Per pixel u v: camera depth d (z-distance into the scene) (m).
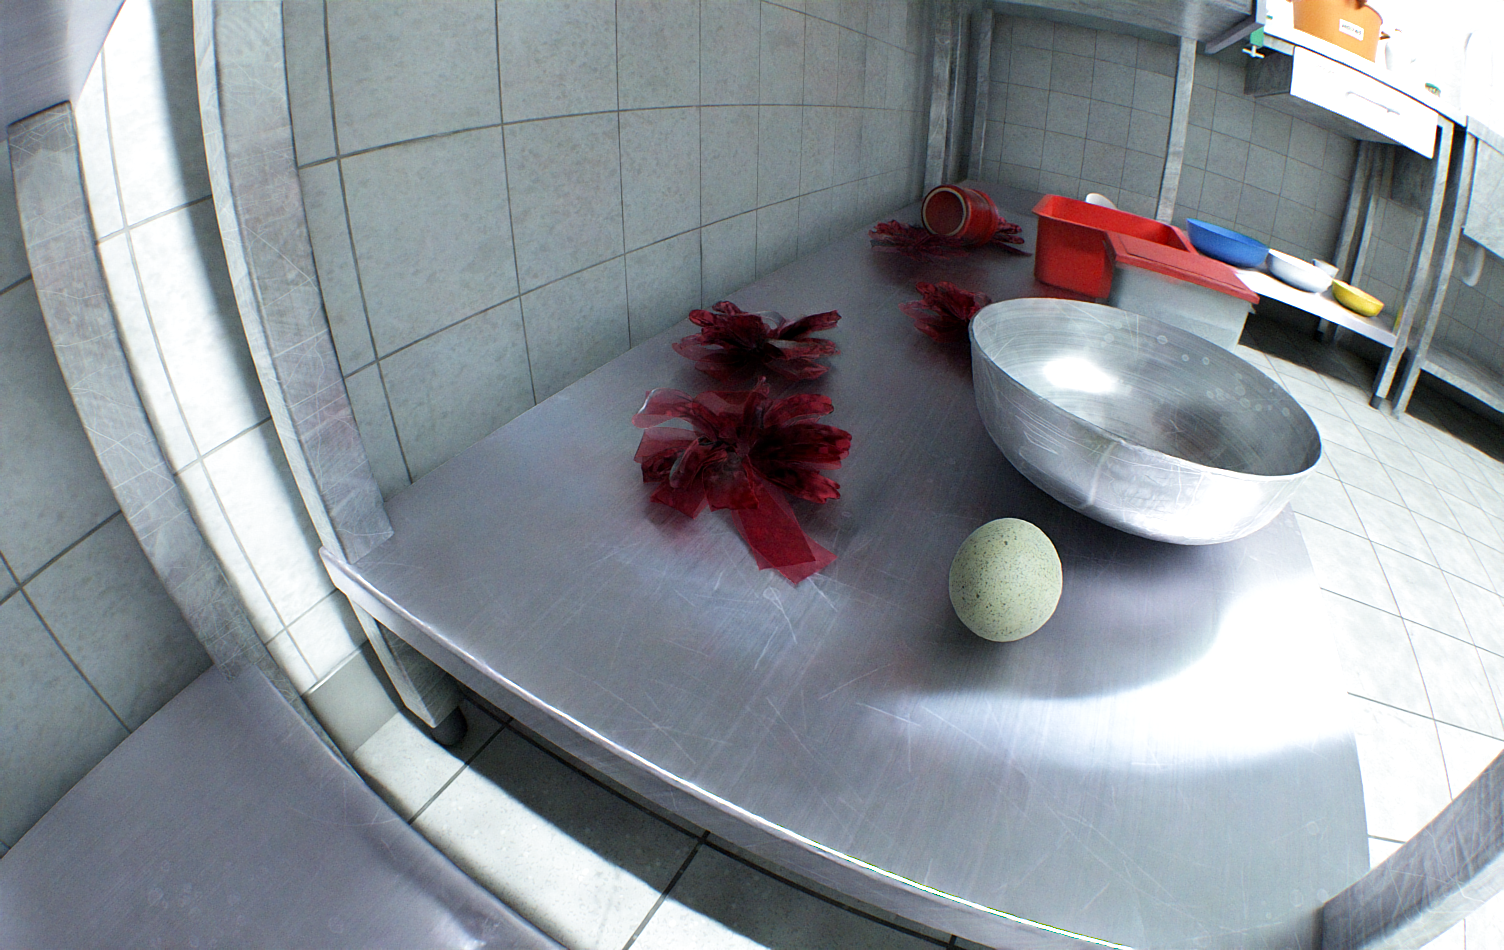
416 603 0.324
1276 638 0.288
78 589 0.231
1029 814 0.224
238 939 0.172
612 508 0.400
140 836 0.196
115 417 0.206
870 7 0.977
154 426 0.266
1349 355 1.493
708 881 0.395
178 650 0.303
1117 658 0.291
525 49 0.419
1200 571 0.343
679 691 0.284
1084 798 0.226
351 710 0.449
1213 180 1.591
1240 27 0.616
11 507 0.184
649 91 0.568
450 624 0.313
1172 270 0.539
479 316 0.485
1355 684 0.471
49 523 0.209
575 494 0.412
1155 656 0.289
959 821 0.225
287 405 0.283
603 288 0.614
